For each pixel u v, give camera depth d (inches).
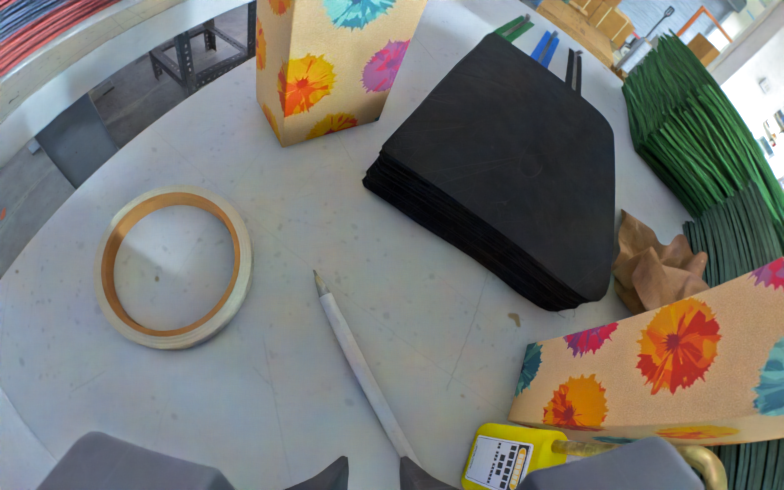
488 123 8.41
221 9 12.15
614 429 4.01
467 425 6.31
